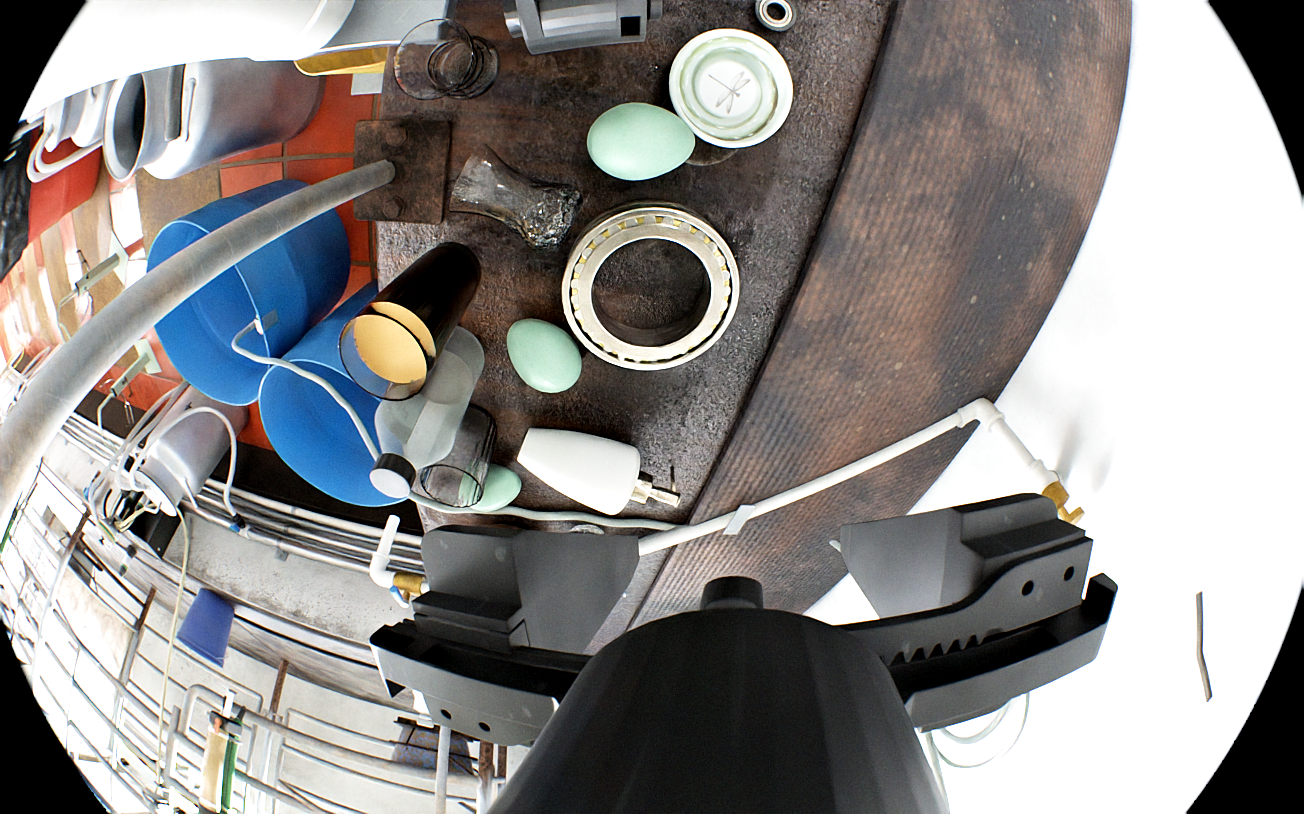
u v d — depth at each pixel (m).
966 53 0.215
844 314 0.384
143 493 0.888
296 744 1.344
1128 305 0.272
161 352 1.023
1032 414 0.434
